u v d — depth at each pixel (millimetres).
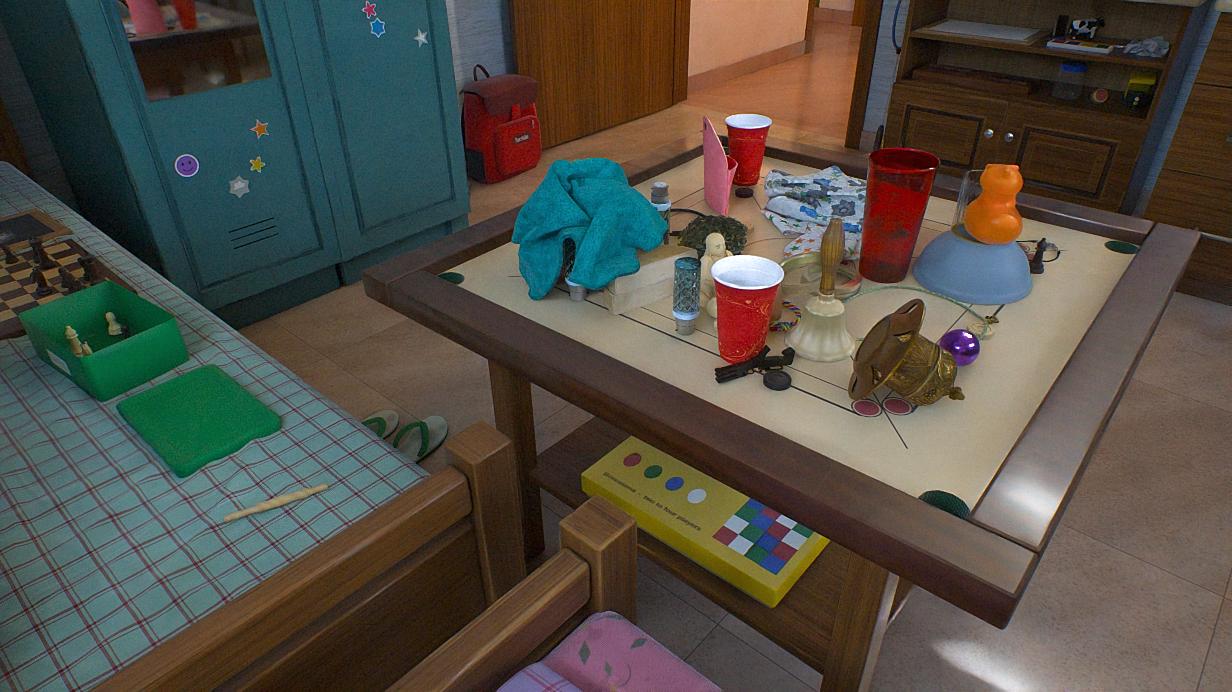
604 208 963
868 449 760
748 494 730
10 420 1018
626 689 680
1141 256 1064
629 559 757
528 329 921
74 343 1127
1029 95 2467
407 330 2038
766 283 878
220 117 1777
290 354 1947
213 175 1811
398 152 2162
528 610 677
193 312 1251
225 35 1719
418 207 2279
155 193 1730
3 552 817
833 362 889
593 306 1006
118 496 893
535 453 1264
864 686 920
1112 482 1519
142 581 788
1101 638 1221
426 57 2122
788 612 1030
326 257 2108
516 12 2882
